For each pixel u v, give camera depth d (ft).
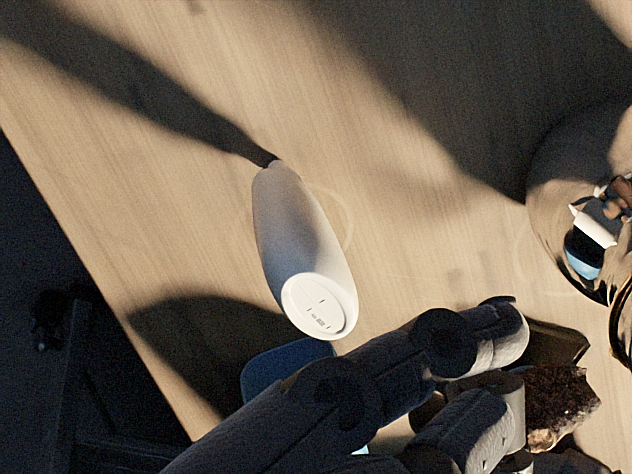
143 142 1.715
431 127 1.809
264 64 1.669
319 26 1.647
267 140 1.759
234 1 1.593
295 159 1.795
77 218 1.782
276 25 1.631
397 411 0.756
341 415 0.713
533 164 1.813
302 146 1.781
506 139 1.857
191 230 1.845
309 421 0.698
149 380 6.032
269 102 1.715
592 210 1.642
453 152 1.852
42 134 1.669
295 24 1.637
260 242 1.480
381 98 1.752
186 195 1.796
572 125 1.756
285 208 1.511
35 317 5.289
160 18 1.586
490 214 1.958
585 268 1.680
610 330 1.560
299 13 1.626
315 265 1.432
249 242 1.887
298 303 1.456
